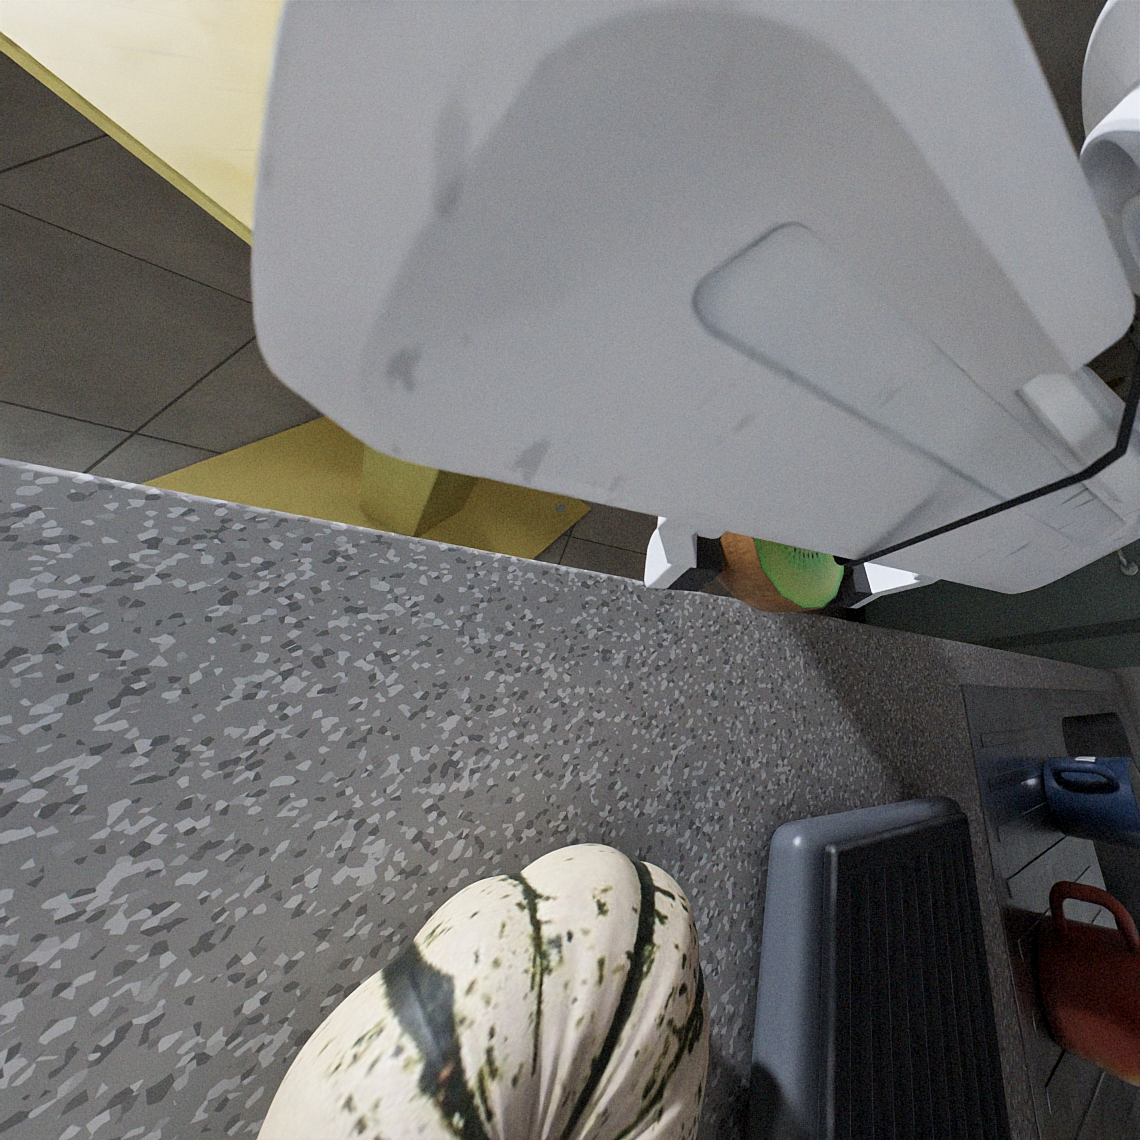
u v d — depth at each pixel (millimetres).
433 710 141
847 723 279
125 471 576
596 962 103
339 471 723
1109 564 1050
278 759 115
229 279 723
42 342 567
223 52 217
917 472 73
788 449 60
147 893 96
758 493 67
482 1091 83
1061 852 423
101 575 107
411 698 138
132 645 106
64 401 562
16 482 103
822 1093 152
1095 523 123
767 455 60
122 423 589
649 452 54
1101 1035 283
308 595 131
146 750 102
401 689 137
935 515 89
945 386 60
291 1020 103
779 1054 155
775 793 221
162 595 112
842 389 56
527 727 157
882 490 75
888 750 298
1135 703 909
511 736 153
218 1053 95
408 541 153
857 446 63
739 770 211
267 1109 97
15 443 526
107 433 577
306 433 712
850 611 1598
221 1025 97
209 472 621
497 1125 83
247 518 128
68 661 100
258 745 114
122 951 92
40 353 563
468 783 140
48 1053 83
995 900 321
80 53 180
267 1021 101
